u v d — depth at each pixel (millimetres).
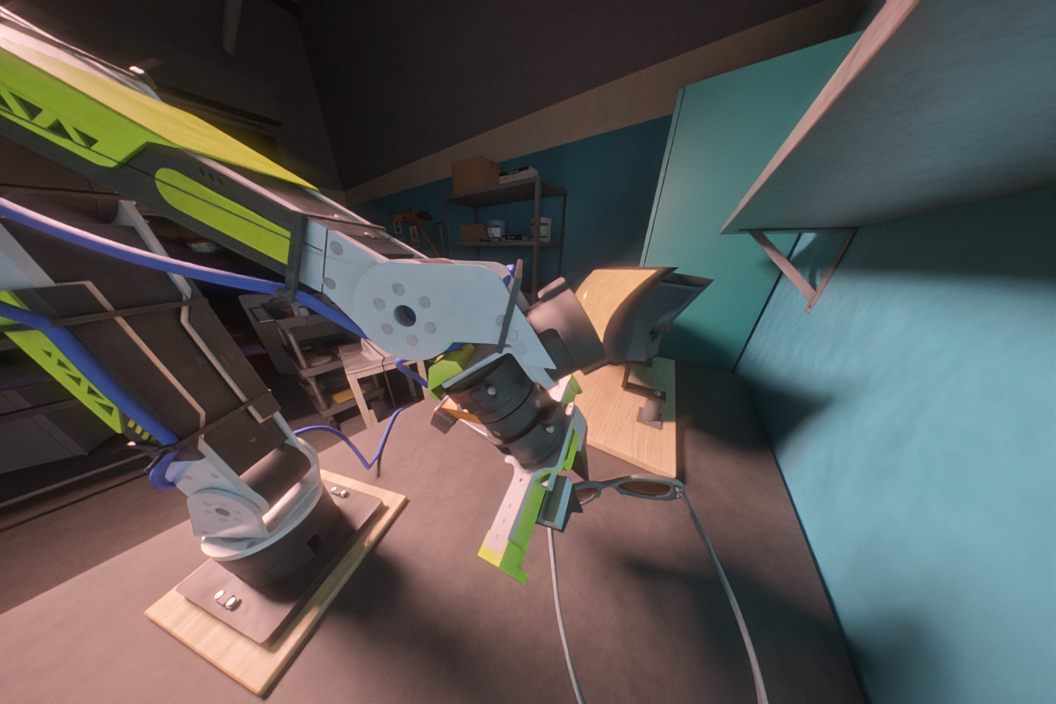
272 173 119
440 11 1999
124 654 198
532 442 161
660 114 1389
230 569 212
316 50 3344
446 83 2213
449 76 2167
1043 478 146
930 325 248
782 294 672
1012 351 179
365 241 122
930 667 166
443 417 211
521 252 2359
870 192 227
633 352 340
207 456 169
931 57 78
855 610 229
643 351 337
